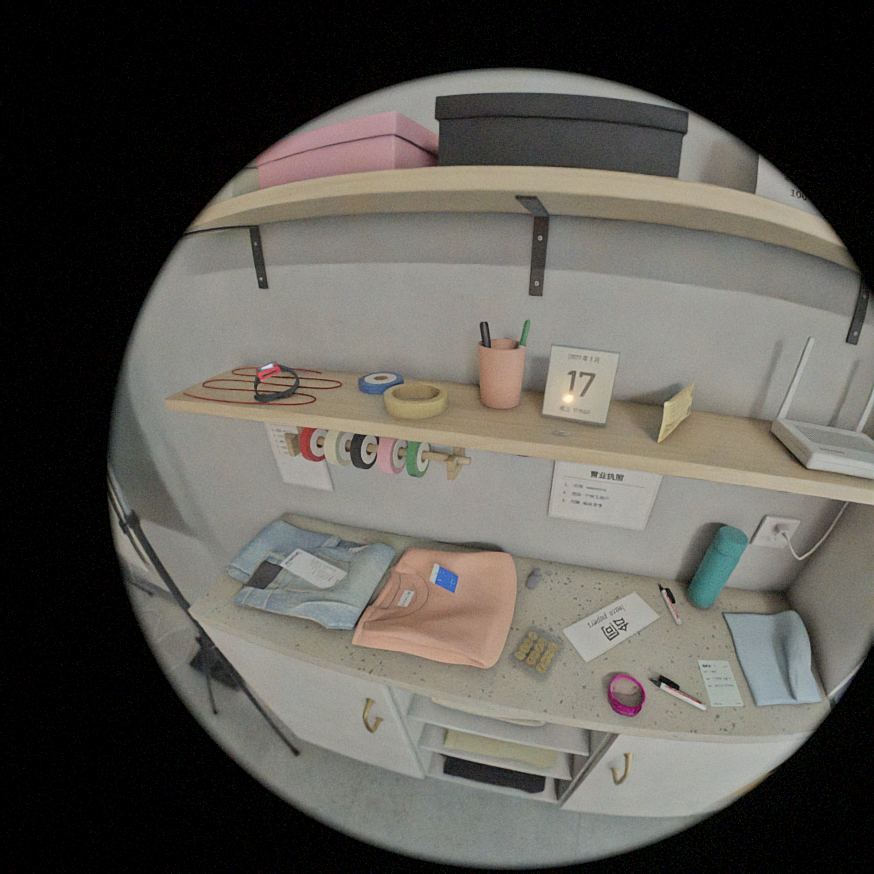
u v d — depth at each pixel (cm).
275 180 38.4
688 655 69.6
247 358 75.3
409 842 93.7
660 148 30.5
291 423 55.0
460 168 33.3
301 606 70.5
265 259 62.4
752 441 53.6
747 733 55.2
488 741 92.7
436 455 64.8
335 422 53.3
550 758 90.2
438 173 33.8
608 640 72.2
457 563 83.1
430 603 76.4
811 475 45.5
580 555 88.5
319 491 93.5
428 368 69.2
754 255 49.0
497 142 32.6
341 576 78.1
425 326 64.9
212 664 138.3
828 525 71.0
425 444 66.2
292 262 62.1
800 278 48.9
